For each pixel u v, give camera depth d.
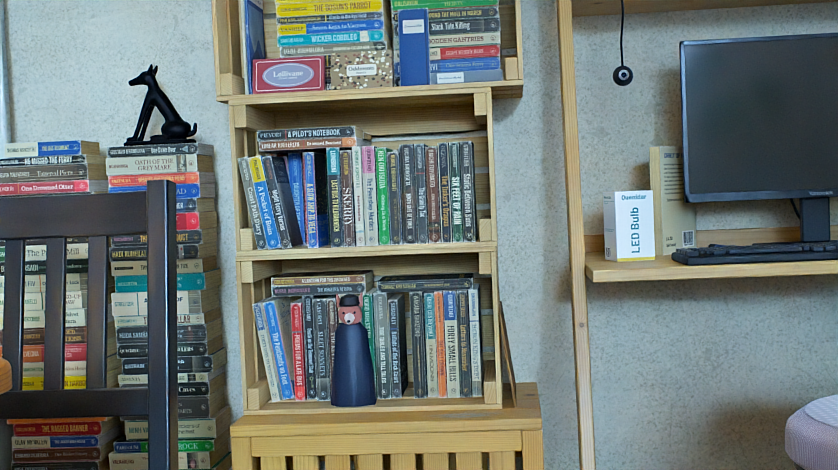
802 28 2.030
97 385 1.357
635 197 1.772
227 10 1.934
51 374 1.365
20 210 1.392
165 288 1.344
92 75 2.156
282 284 1.936
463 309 1.901
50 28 2.159
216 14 1.849
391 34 2.010
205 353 1.982
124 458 1.991
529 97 2.081
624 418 2.094
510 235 2.097
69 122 2.165
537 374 2.105
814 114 1.837
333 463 1.793
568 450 2.107
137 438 2.003
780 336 2.060
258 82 1.876
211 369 1.988
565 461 2.108
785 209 2.048
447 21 1.916
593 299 2.088
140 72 2.147
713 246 1.849
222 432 2.037
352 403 1.866
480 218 1.860
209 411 1.990
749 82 1.845
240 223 1.868
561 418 2.105
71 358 1.996
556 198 2.086
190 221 1.973
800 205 1.883
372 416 1.821
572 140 1.801
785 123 1.842
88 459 2.009
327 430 1.780
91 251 1.382
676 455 2.088
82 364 1.993
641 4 1.951
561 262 2.091
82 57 2.156
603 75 2.067
